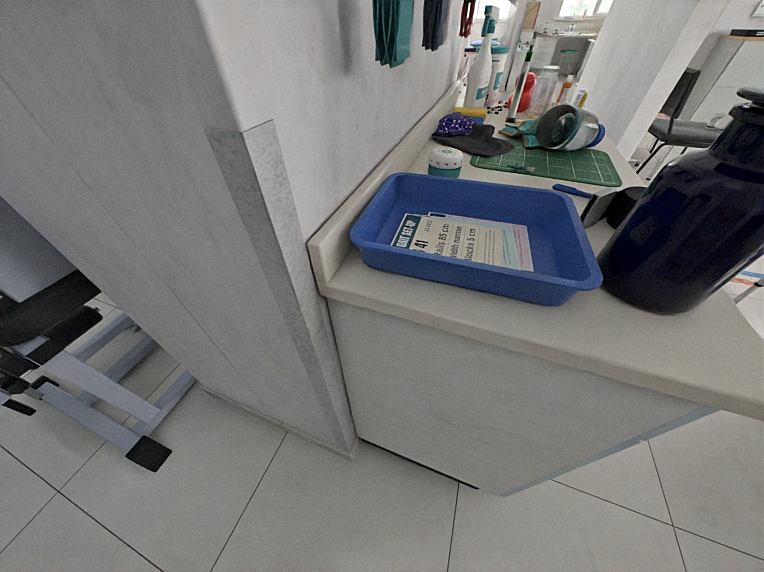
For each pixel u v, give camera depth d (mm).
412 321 326
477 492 819
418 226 414
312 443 919
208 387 987
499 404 411
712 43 3091
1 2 190
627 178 541
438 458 711
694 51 1449
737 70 2864
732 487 807
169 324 604
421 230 406
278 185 237
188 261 359
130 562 722
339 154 331
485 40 813
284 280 298
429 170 558
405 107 536
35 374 1129
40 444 935
